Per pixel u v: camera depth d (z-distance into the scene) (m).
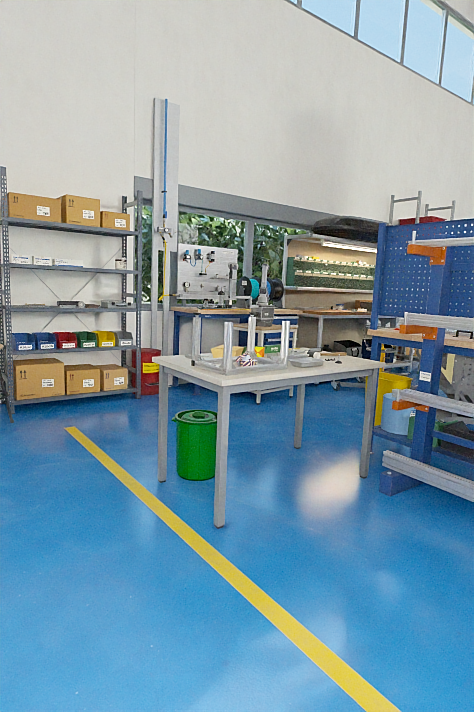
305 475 2.842
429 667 1.420
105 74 4.281
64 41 4.033
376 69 6.471
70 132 4.173
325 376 2.478
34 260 3.866
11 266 3.672
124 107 4.432
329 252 6.266
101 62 4.244
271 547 2.037
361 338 6.967
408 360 7.083
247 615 1.609
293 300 5.993
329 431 3.751
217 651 1.445
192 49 4.764
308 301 6.162
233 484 2.667
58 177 4.168
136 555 1.933
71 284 4.379
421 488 2.728
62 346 4.034
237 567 1.881
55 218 3.859
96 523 2.173
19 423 3.602
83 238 4.382
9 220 3.615
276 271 8.680
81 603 1.632
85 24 4.114
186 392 4.880
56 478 2.642
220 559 1.930
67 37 4.042
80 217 3.992
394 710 1.267
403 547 2.085
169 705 1.253
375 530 2.223
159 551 1.969
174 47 4.644
